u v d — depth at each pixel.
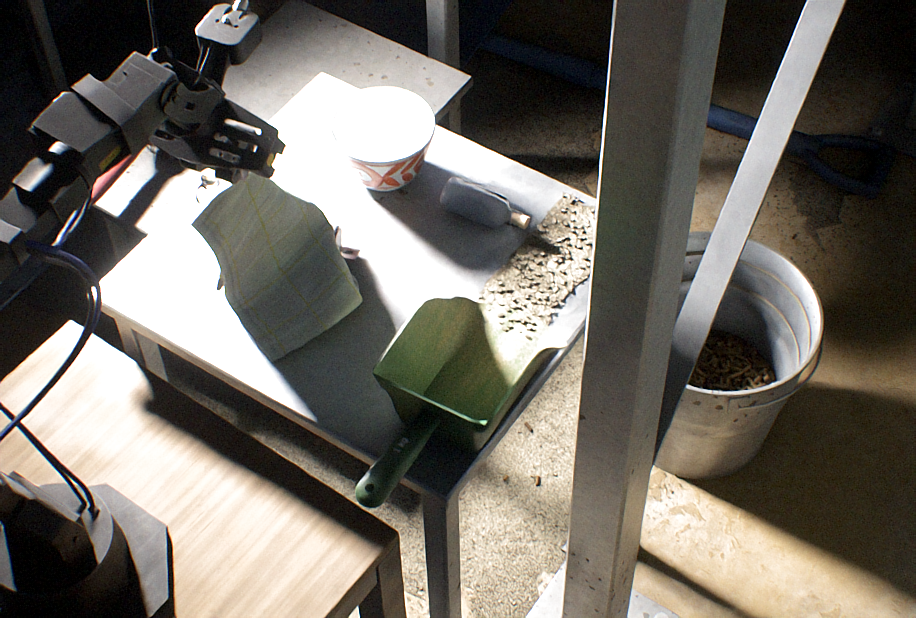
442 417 1.429
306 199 1.586
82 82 1.214
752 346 2.254
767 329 2.212
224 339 1.570
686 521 2.159
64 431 1.592
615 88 1.236
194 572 1.482
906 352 2.349
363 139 1.726
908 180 2.586
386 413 1.507
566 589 1.917
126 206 2.131
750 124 2.622
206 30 1.314
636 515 1.774
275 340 1.558
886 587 2.088
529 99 2.723
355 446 1.483
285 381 1.534
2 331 2.398
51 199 1.165
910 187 2.575
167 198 2.140
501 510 2.172
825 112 2.696
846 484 2.196
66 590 1.383
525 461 2.226
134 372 1.641
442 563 1.585
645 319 1.427
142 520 1.510
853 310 2.404
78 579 1.386
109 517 1.428
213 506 1.530
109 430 1.592
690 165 1.312
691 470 2.183
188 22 2.828
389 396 1.520
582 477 1.700
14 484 1.327
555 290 1.604
